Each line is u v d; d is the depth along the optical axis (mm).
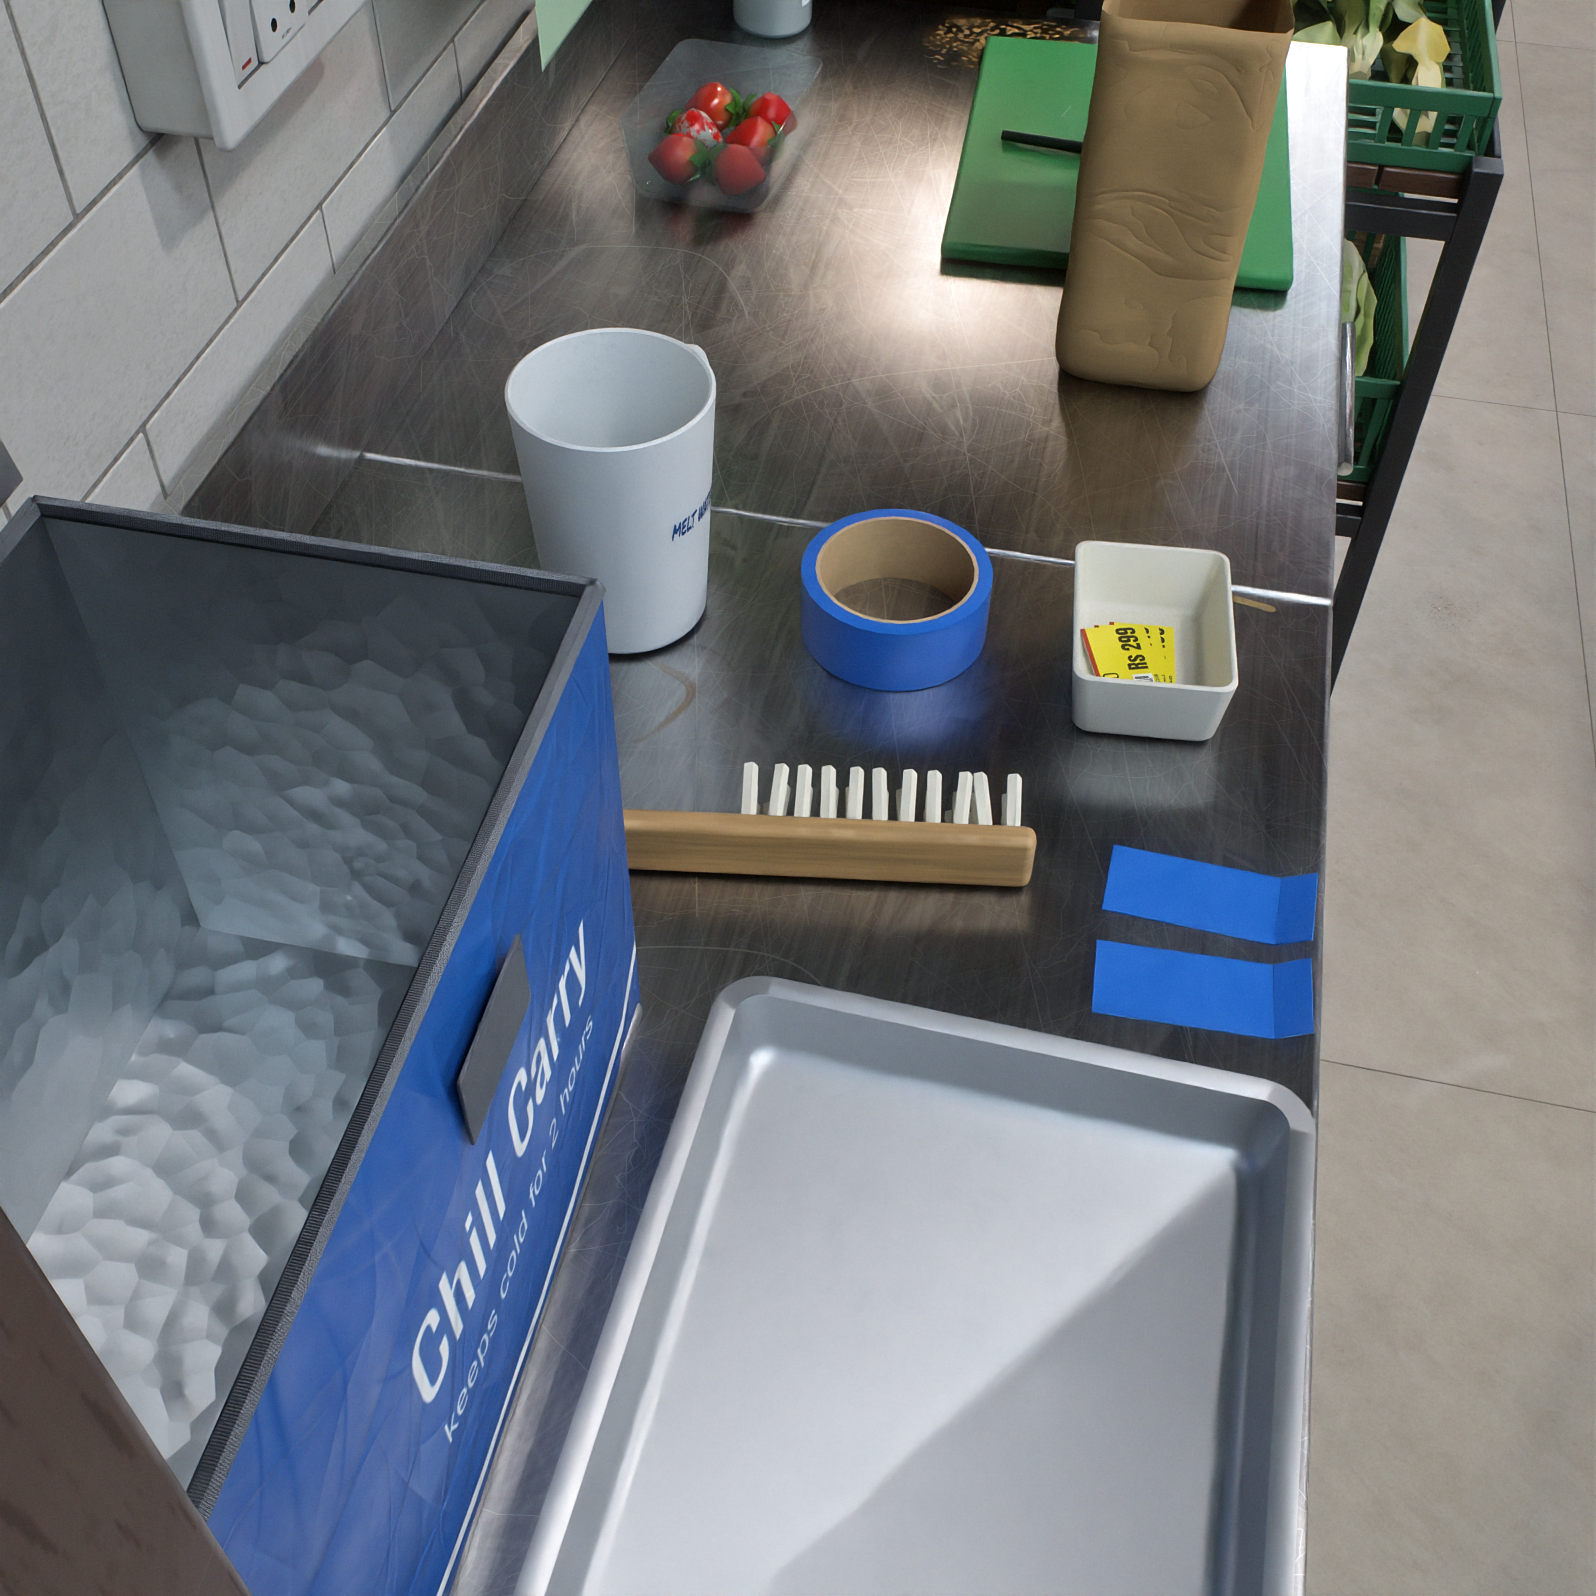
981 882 758
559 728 520
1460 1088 1730
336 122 918
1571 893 1898
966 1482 586
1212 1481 587
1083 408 1002
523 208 1150
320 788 642
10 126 660
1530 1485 1466
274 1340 377
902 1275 637
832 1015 678
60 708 597
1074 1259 641
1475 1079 1737
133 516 564
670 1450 593
